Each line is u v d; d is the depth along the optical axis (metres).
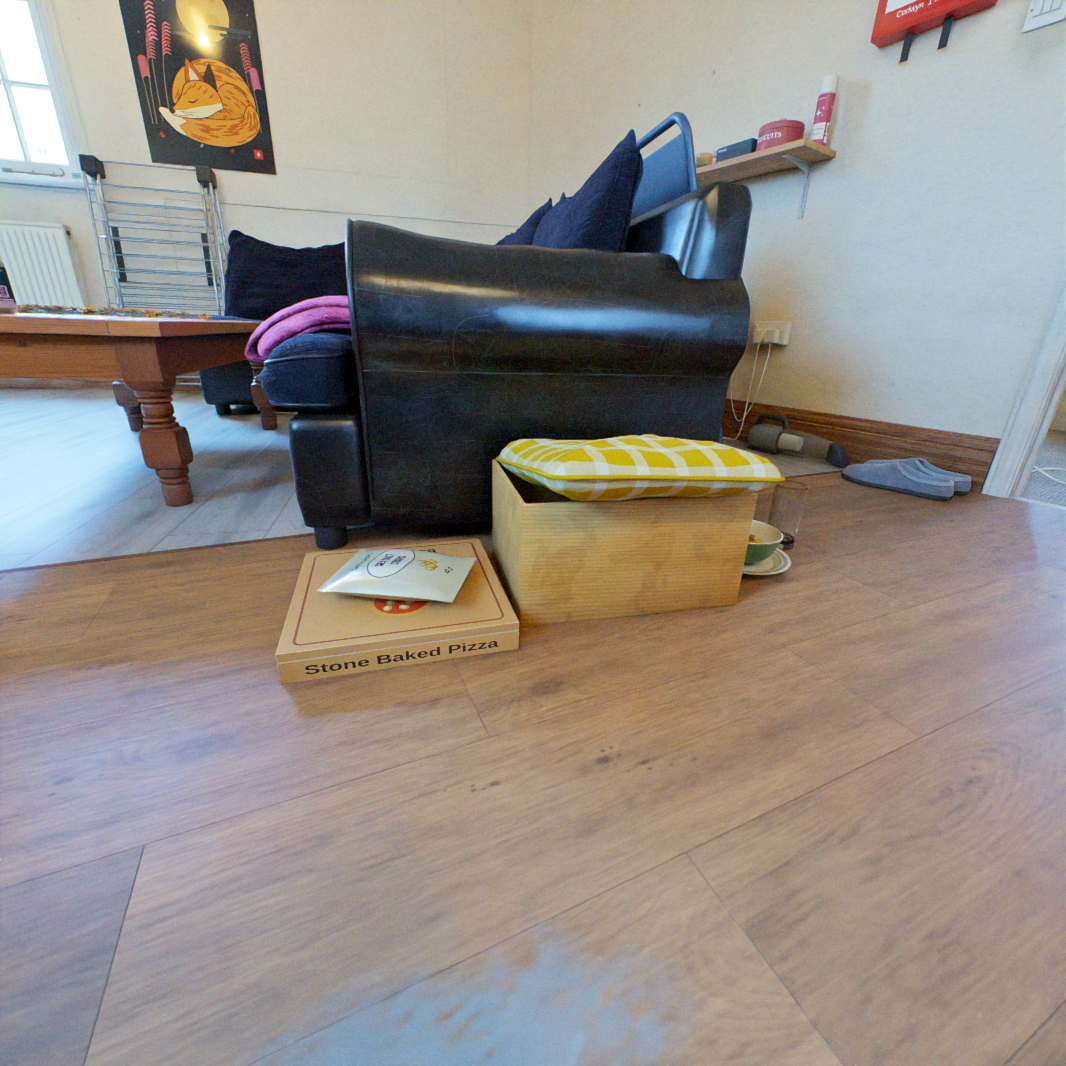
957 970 0.371
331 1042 0.321
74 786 0.489
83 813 0.463
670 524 0.772
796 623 0.815
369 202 3.000
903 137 1.588
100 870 0.416
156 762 0.518
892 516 1.334
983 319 1.509
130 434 1.929
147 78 2.578
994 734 0.597
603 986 0.354
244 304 2.686
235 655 0.687
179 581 0.873
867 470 1.607
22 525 1.077
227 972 0.354
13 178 2.599
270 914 0.389
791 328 1.981
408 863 0.430
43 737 0.543
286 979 0.351
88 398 2.705
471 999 0.344
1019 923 0.402
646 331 0.952
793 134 1.727
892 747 0.573
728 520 0.796
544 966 0.363
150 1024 0.327
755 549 0.948
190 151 2.719
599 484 0.643
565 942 0.379
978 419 1.561
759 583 0.943
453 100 2.919
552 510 0.715
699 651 0.734
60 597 0.811
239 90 2.678
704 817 0.481
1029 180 1.380
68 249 2.717
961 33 1.438
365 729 0.570
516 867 0.430
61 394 2.803
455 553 0.914
